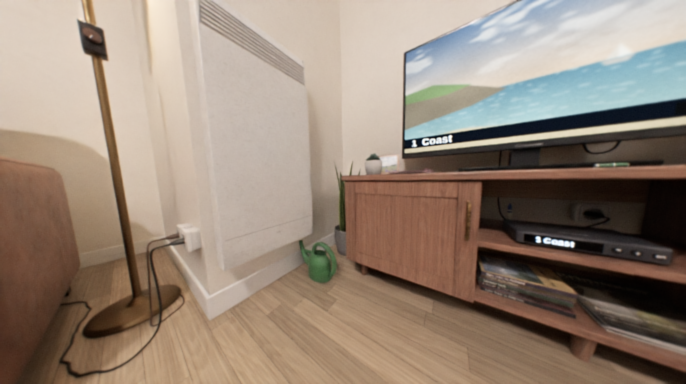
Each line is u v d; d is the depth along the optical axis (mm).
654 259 340
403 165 977
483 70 564
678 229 444
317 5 944
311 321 547
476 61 572
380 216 643
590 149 583
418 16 855
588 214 570
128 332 524
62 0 853
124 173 1037
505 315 552
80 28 490
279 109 664
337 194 1191
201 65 456
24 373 417
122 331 528
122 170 1031
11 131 766
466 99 598
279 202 681
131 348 473
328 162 1088
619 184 544
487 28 548
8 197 357
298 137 753
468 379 383
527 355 430
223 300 590
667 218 467
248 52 556
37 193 473
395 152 997
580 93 452
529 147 520
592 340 398
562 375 386
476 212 461
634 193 530
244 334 507
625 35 405
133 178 1068
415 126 709
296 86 731
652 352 331
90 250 949
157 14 614
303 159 784
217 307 575
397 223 605
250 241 587
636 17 394
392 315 563
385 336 490
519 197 686
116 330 522
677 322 378
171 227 955
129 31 1032
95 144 949
